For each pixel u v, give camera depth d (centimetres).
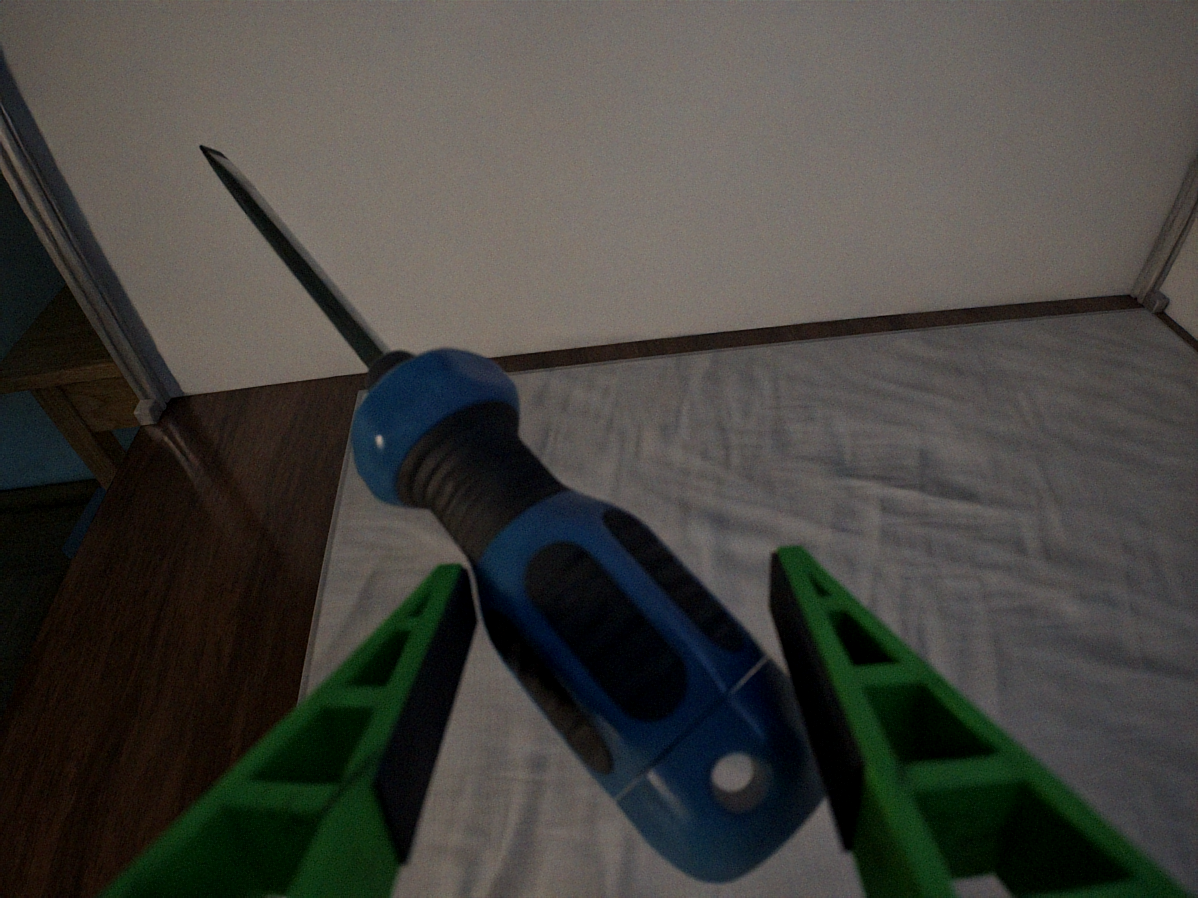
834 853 34.1
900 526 49.7
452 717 40.7
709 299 65.8
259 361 63.8
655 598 9.3
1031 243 65.6
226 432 61.0
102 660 44.0
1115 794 34.7
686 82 51.1
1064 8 49.3
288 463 57.6
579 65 49.3
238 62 45.5
